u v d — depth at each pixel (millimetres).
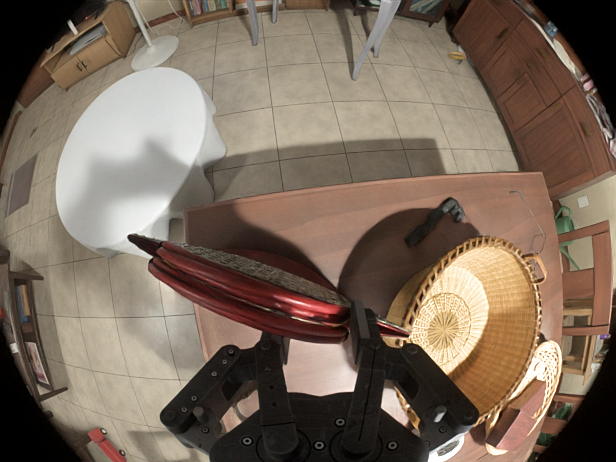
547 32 659
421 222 447
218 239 417
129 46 1341
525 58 896
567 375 1010
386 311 416
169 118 976
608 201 745
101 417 900
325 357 396
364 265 427
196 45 1370
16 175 1084
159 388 1009
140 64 1291
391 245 436
